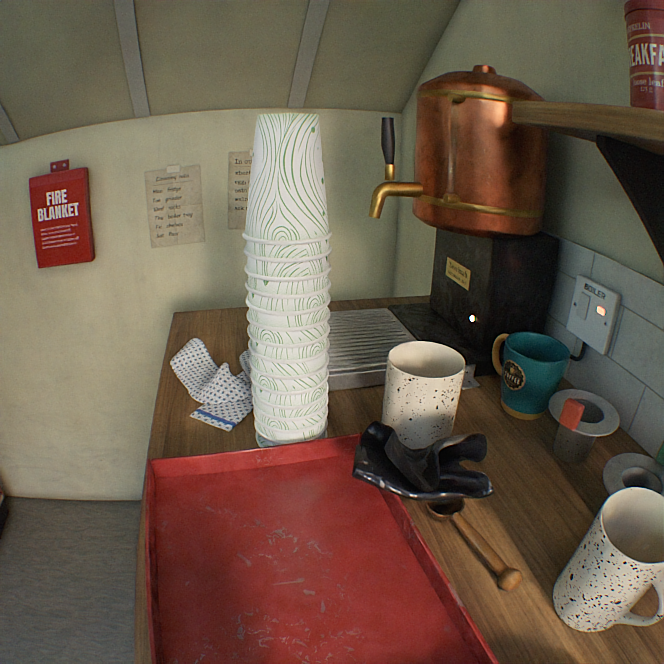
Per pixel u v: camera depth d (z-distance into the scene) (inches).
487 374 24.22
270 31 31.00
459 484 15.33
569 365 23.36
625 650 7.91
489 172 20.11
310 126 13.41
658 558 8.87
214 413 20.38
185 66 33.16
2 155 35.24
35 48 24.68
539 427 19.63
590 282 20.56
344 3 28.69
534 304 24.01
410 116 42.47
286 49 33.48
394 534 13.89
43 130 35.33
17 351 44.63
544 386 18.87
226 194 44.17
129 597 41.62
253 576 12.08
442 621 10.44
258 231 14.41
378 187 22.71
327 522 14.43
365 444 16.46
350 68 36.91
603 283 20.09
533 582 11.56
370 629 10.35
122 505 56.12
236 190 44.17
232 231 45.94
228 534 13.65
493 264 22.31
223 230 45.66
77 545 47.39
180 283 46.85
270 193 13.83
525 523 14.13
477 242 23.45
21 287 41.91
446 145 20.69
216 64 33.82
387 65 36.79
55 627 34.13
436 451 14.41
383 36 32.88
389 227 49.75
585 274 21.46
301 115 13.09
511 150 19.49
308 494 15.71
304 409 17.16
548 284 23.70
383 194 22.70
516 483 16.21
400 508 14.00
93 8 23.28
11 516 48.69
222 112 40.46
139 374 49.94
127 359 48.81
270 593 11.51
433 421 17.21
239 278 48.23
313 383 16.91
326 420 19.01
